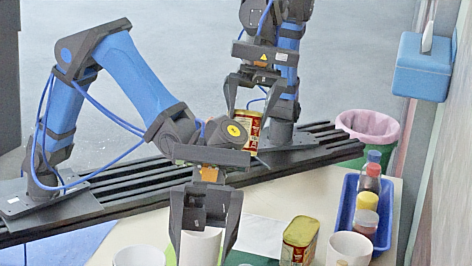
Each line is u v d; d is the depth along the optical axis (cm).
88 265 143.6
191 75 432.8
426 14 263.5
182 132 124.8
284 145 184.9
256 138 140.4
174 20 524.6
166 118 124.2
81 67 131.7
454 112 130.2
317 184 180.0
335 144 191.6
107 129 359.6
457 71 140.3
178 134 123.9
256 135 140.3
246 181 175.2
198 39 492.0
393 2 618.5
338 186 180.0
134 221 158.7
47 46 455.2
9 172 315.1
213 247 139.3
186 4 562.9
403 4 615.3
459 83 131.3
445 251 104.4
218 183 116.4
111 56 127.4
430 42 156.4
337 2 604.4
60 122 141.3
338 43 509.3
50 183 151.7
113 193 162.9
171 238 119.6
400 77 152.8
